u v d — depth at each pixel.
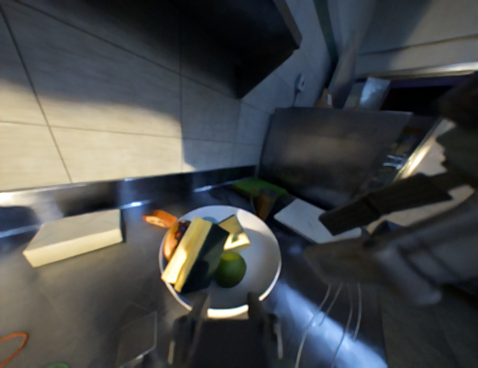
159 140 0.443
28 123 0.263
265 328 0.102
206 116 0.530
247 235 0.355
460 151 0.061
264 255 0.295
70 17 0.251
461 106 0.053
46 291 0.213
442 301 1.229
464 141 0.060
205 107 0.512
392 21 1.420
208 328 0.058
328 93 0.922
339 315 0.256
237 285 0.256
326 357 0.202
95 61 0.291
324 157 0.663
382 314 1.034
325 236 0.457
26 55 0.236
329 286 0.304
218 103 0.545
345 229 0.122
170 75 0.395
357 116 0.553
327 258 0.080
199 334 0.055
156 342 0.171
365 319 0.258
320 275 0.088
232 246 0.278
